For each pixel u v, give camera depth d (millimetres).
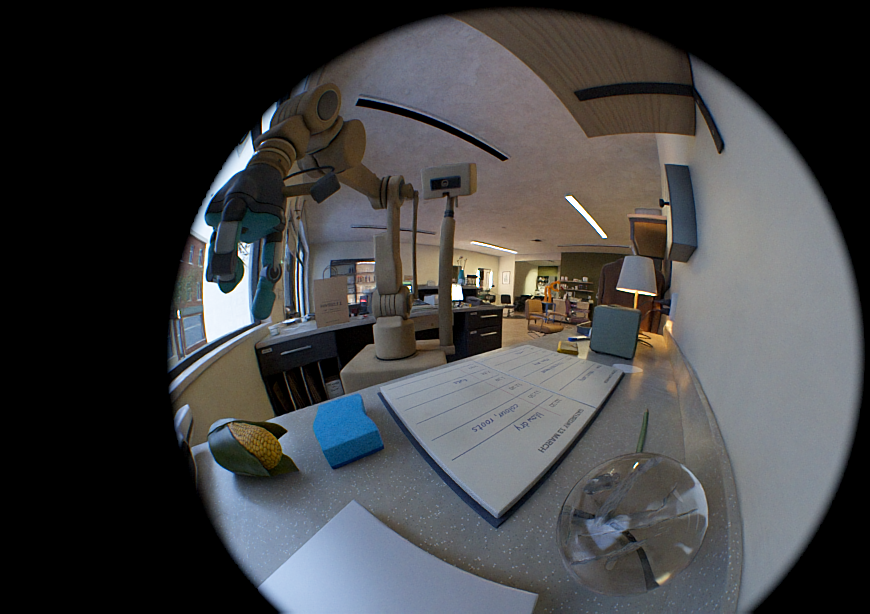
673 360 449
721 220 138
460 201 2903
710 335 209
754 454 56
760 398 68
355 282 4430
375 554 60
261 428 79
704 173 145
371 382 514
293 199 807
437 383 299
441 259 638
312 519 67
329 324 848
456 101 689
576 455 187
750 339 95
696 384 214
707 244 219
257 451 62
